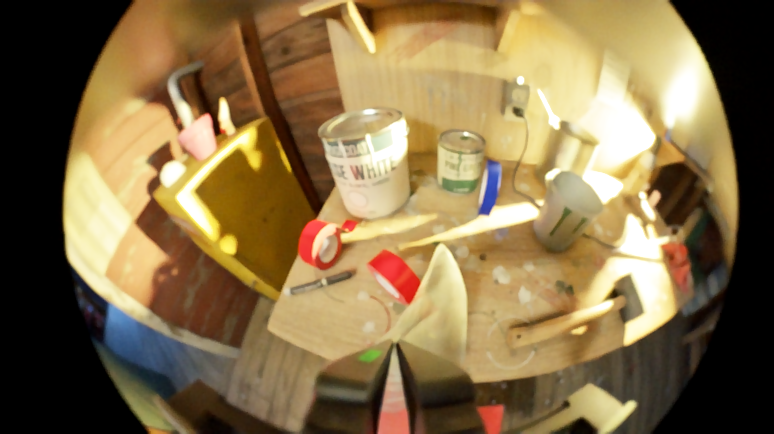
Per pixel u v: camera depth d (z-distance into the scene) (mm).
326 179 879
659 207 476
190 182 295
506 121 452
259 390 620
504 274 291
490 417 206
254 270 537
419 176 505
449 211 409
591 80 271
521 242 330
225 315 780
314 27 389
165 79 289
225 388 542
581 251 284
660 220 249
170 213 423
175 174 360
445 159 393
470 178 402
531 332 192
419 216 407
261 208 583
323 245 351
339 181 361
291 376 742
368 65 409
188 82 426
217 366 649
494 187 307
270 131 581
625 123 292
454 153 366
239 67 470
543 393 525
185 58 338
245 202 506
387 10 293
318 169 840
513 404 539
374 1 237
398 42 355
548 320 201
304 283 314
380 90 459
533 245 321
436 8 275
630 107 248
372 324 259
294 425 495
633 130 287
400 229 388
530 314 231
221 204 408
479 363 197
